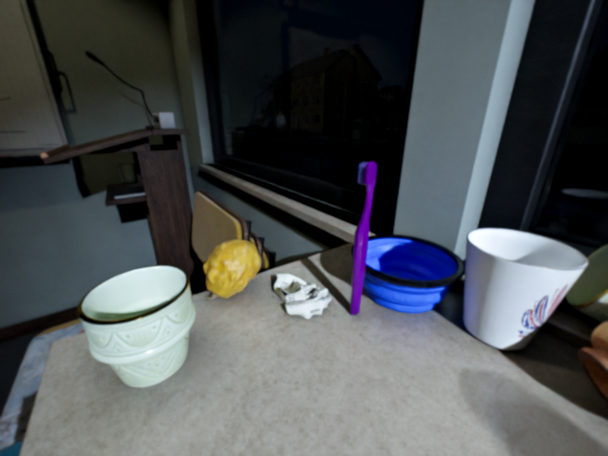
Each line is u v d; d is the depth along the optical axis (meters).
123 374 0.207
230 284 0.305
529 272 0.206
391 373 0.227
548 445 0.175
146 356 0.195
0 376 1.209
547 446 0.175
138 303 0.254
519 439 0.179
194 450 0.174
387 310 0.304
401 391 0.212
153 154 1.027
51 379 0.224
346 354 0.246
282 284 0.346
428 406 0.200
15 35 1.097
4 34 1.080
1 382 1.181
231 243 0.316
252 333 0.272
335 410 0.198
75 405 0.203
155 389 0.215
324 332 0.273
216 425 0.189
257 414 0.196
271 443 0.178
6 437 0.473
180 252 1.198
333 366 0.234
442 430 0.185
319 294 0.308
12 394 0.552
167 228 1.136
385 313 0.300
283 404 0.203
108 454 0.173
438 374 0.226
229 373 0.228
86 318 0.183
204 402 0.205
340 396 0.208
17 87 1.142
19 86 1.144
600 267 0.278
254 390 0.214
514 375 0.224
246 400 0.206
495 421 0.190
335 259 0.421
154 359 0.205
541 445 0.175
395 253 0.376
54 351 0.252
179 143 1.075
